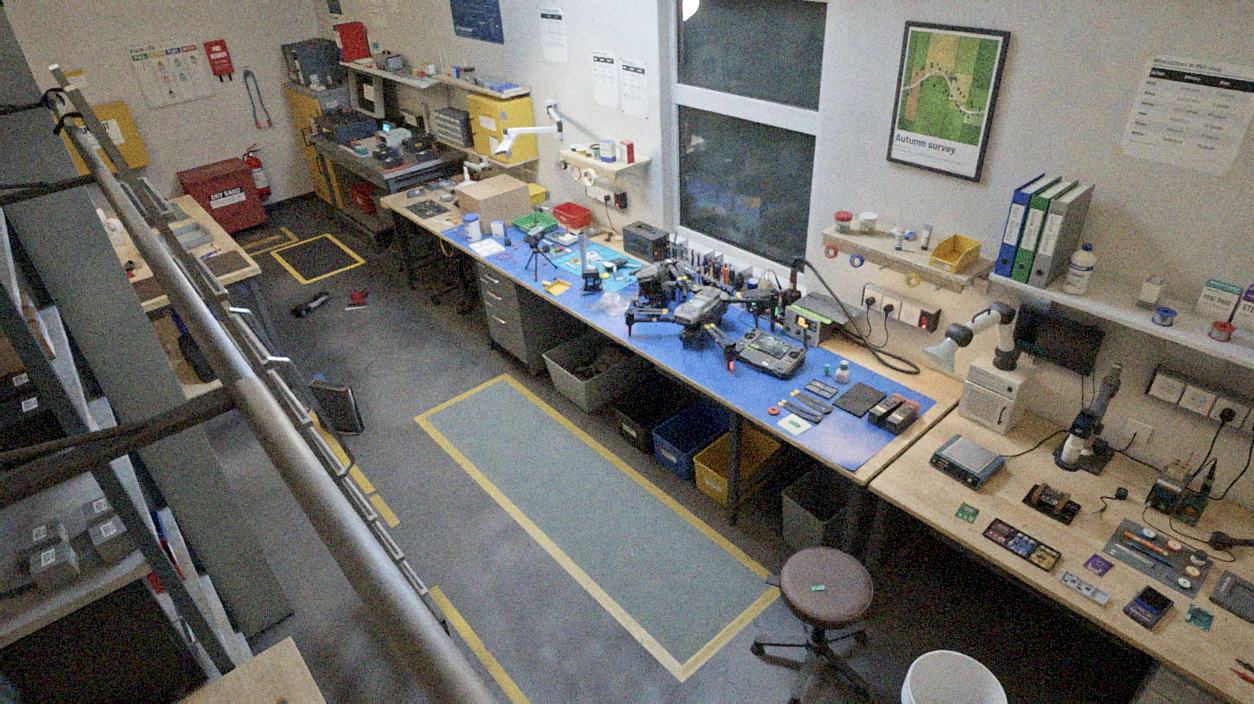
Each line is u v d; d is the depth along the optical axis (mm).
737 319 3433
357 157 5531
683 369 3106
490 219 4419
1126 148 2140
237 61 6473
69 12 5537
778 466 3409
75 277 2042
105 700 1688
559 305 3671
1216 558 2102
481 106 4548
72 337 2076
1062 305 2485
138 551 1620
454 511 3503
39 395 1432
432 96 5578
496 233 4392
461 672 373
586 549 3253
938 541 3179
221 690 1776
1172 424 2351
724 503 3411
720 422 3780
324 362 4714
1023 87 2299
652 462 3727
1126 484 2387
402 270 5816
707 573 3103
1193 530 2202
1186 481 2242
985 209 2563
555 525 3388
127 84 5984
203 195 6283
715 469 3616
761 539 3251
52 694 1594
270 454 541
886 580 3020
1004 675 2623
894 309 2986
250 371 638
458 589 3104
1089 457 2481
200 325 704
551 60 4205
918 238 2768
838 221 3088
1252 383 2121
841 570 2515
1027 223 2221
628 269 3936
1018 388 2511
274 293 5609
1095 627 2548
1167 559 2113
